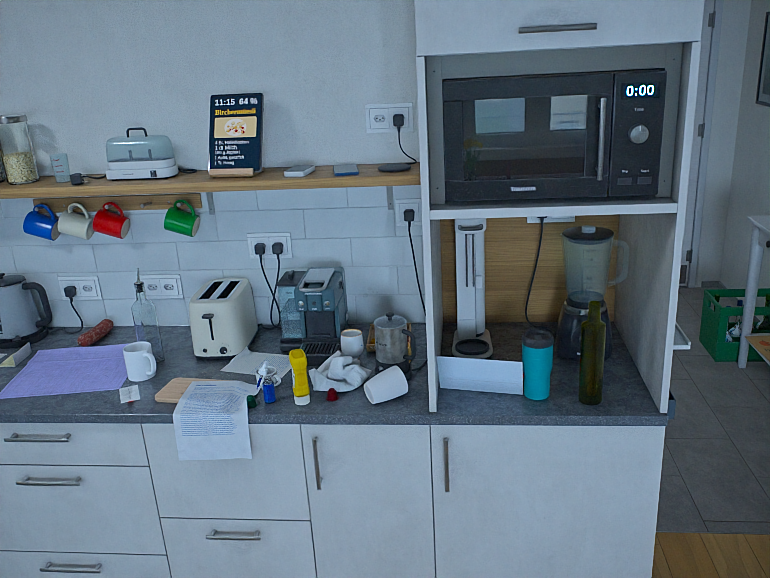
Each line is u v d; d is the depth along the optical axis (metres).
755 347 3.729
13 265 2.530
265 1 2.143
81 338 2.383
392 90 2.196
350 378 2.032
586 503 1.918
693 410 3.558
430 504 1.970
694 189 4.925
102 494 2.074
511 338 2.284
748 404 3.584
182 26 2.193
